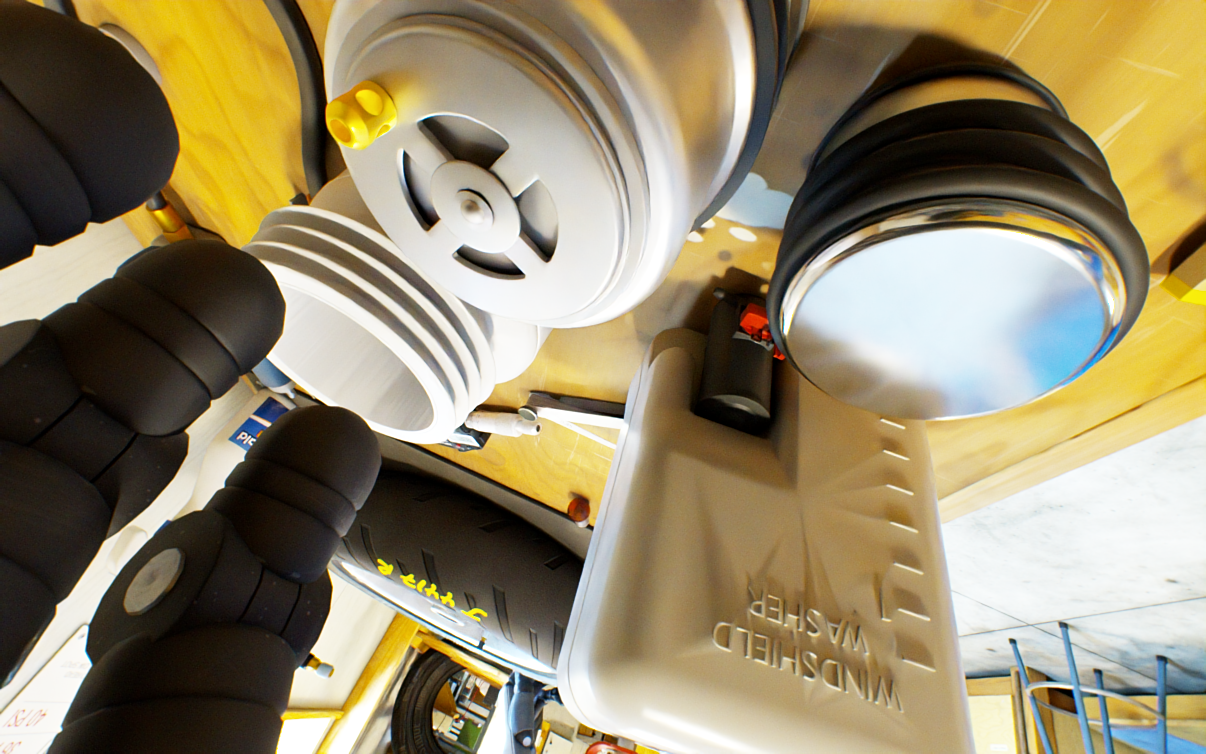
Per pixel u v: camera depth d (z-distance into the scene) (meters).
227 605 0.063
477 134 0.083
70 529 0.051
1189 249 0.154
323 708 1.434
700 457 0.178
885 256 0.107
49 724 0.558
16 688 0.507
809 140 0.172
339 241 0.181
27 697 0.518
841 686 0.145
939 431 0.248
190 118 0.289
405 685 2.179
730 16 0.092
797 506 0.174
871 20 0.142
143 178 0.051
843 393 0.142
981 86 0.129
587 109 0.072
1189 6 0.119
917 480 0.190
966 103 0.115
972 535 1.708
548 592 0.551
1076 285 0.097
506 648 0.793
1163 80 0.129
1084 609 1.777
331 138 0.258
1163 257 0.158
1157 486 1.272
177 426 0.064
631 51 0.069
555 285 0.099
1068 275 0.096
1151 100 0.133
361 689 1.633
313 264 0.180
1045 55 0.134
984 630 2.165
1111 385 0.196
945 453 0.257
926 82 0.137
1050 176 0.094
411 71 0.075
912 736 0.141
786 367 0.213
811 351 0.135
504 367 0.263
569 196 0.081
